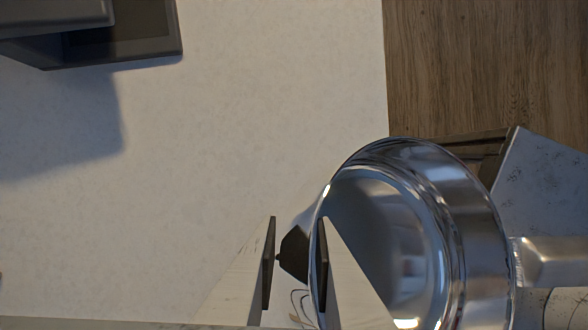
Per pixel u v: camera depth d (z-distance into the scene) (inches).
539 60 49.20
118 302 12.56
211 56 12.49
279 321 12.80
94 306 12.53
